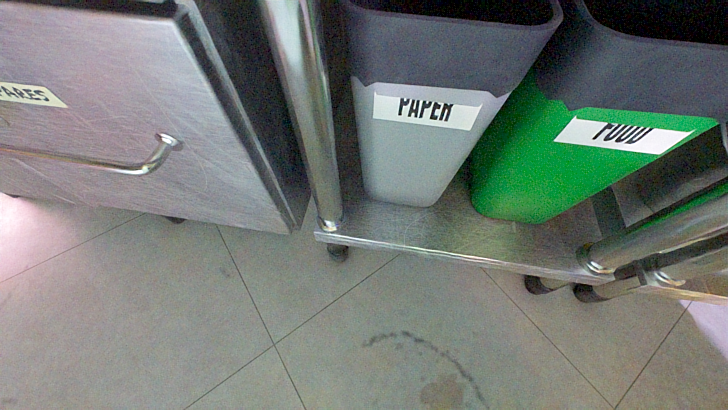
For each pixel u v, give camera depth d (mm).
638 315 509
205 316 496
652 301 522
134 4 154
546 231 419
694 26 263
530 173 312
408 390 444
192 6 155
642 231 309
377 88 242
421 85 230
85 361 457
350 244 431
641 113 222
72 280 525
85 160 223
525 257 397
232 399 434
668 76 191
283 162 316
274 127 279
